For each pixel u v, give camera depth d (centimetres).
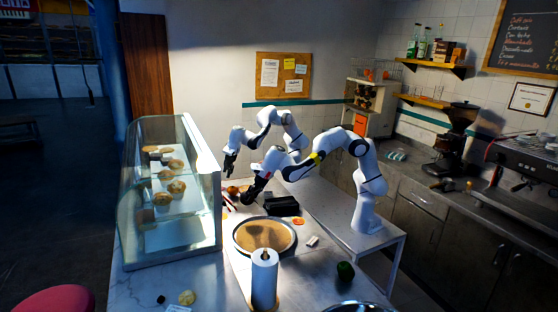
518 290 175.8
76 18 934.1
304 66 311.9
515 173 195.0
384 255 287.4
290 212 181.8
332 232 191.2
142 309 93.5
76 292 136.6
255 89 299.9
